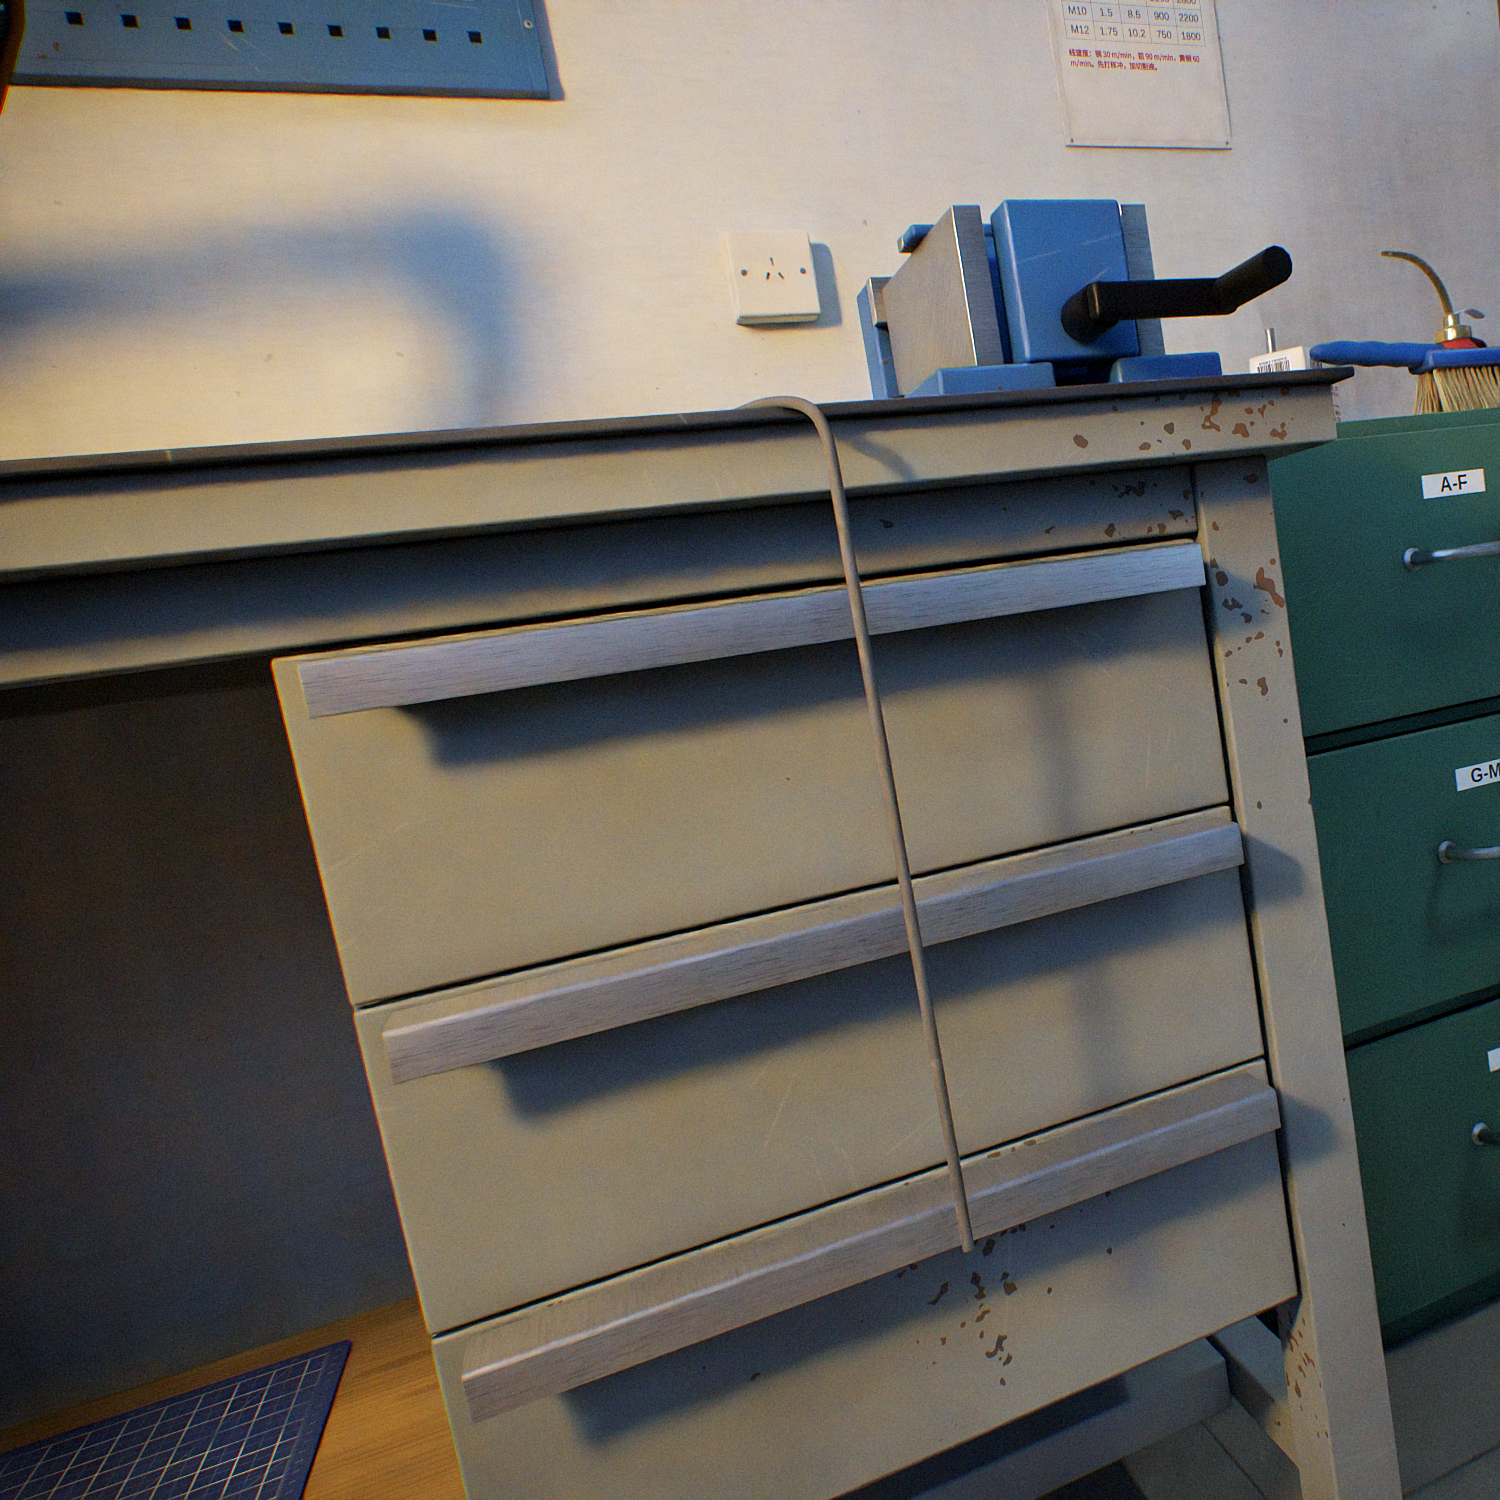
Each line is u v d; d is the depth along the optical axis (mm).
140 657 505
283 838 1135
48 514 463
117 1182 1095
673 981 567
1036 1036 682
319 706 503
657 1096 599
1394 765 1083
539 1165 578
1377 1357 788
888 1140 649
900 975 647
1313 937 751
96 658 499
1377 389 1624
